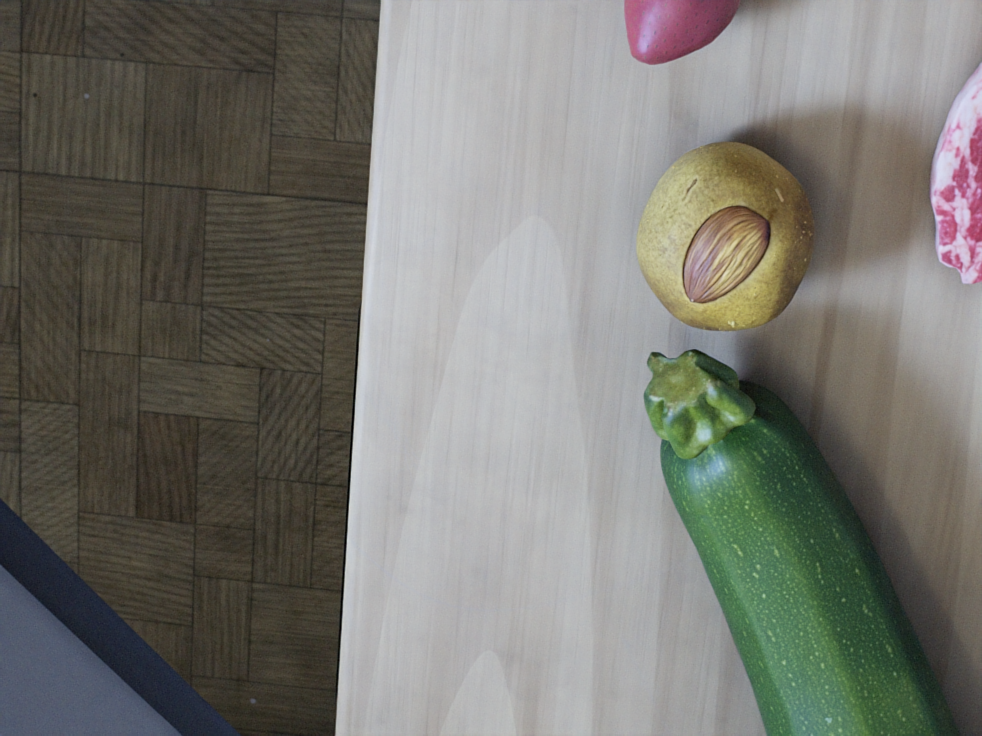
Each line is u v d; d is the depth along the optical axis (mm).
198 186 1413
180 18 1371
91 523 1511
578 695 584
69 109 1398
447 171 531
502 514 565
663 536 565
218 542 1510
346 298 1436
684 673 580
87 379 1470
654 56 492
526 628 577
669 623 574
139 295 1444
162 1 1368
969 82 510
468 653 581
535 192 532
